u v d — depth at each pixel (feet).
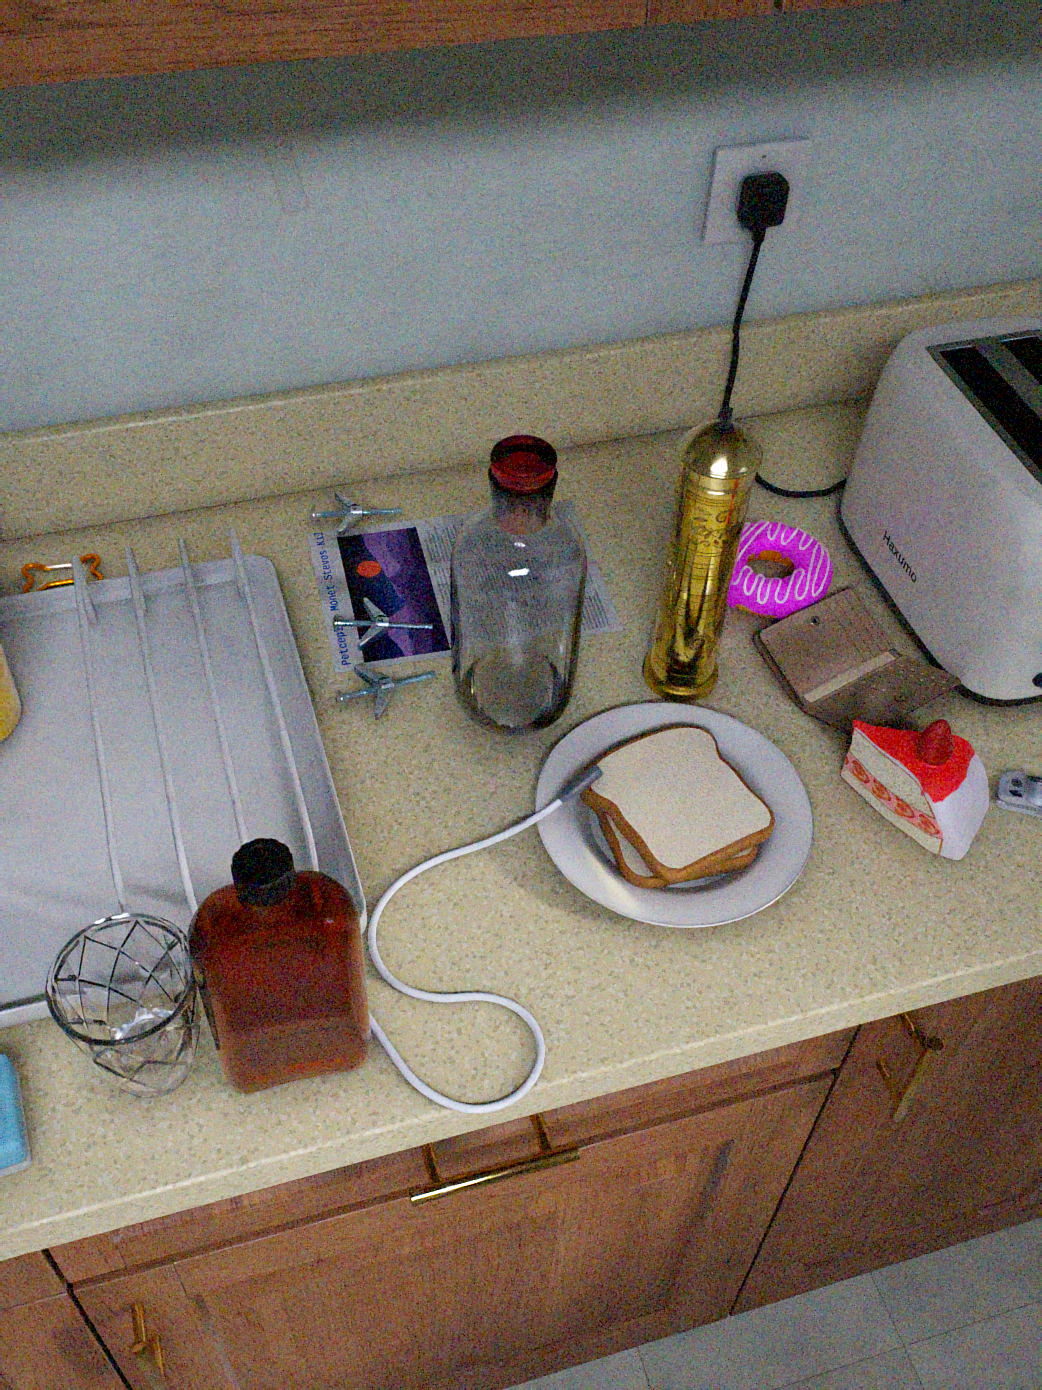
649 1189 3.831
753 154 3.680
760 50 3.509
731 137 3.667
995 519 3.226
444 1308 4.056
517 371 3.941
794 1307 5.420
